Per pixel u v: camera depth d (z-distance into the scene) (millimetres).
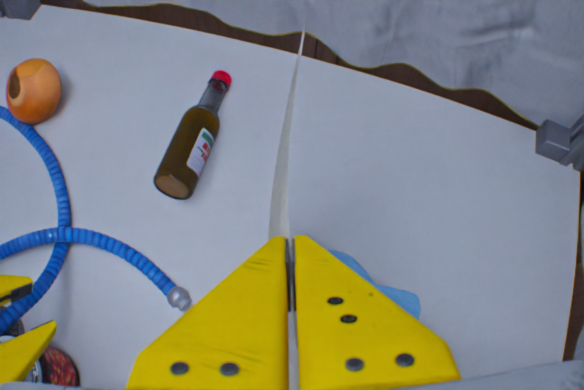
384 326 110
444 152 572
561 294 503
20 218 520
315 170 557
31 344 269
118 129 571
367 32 554
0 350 252
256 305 123
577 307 908
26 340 268
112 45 624
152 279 483
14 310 388
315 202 541
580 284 929
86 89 594
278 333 112
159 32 634
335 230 529
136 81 600
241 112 584
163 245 516
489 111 1321
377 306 119
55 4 1713
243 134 572
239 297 128
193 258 512
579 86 494
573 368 79
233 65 613
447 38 535
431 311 496
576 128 536
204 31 1022
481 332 486
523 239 530
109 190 539
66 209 511
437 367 94
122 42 627
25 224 518
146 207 532
